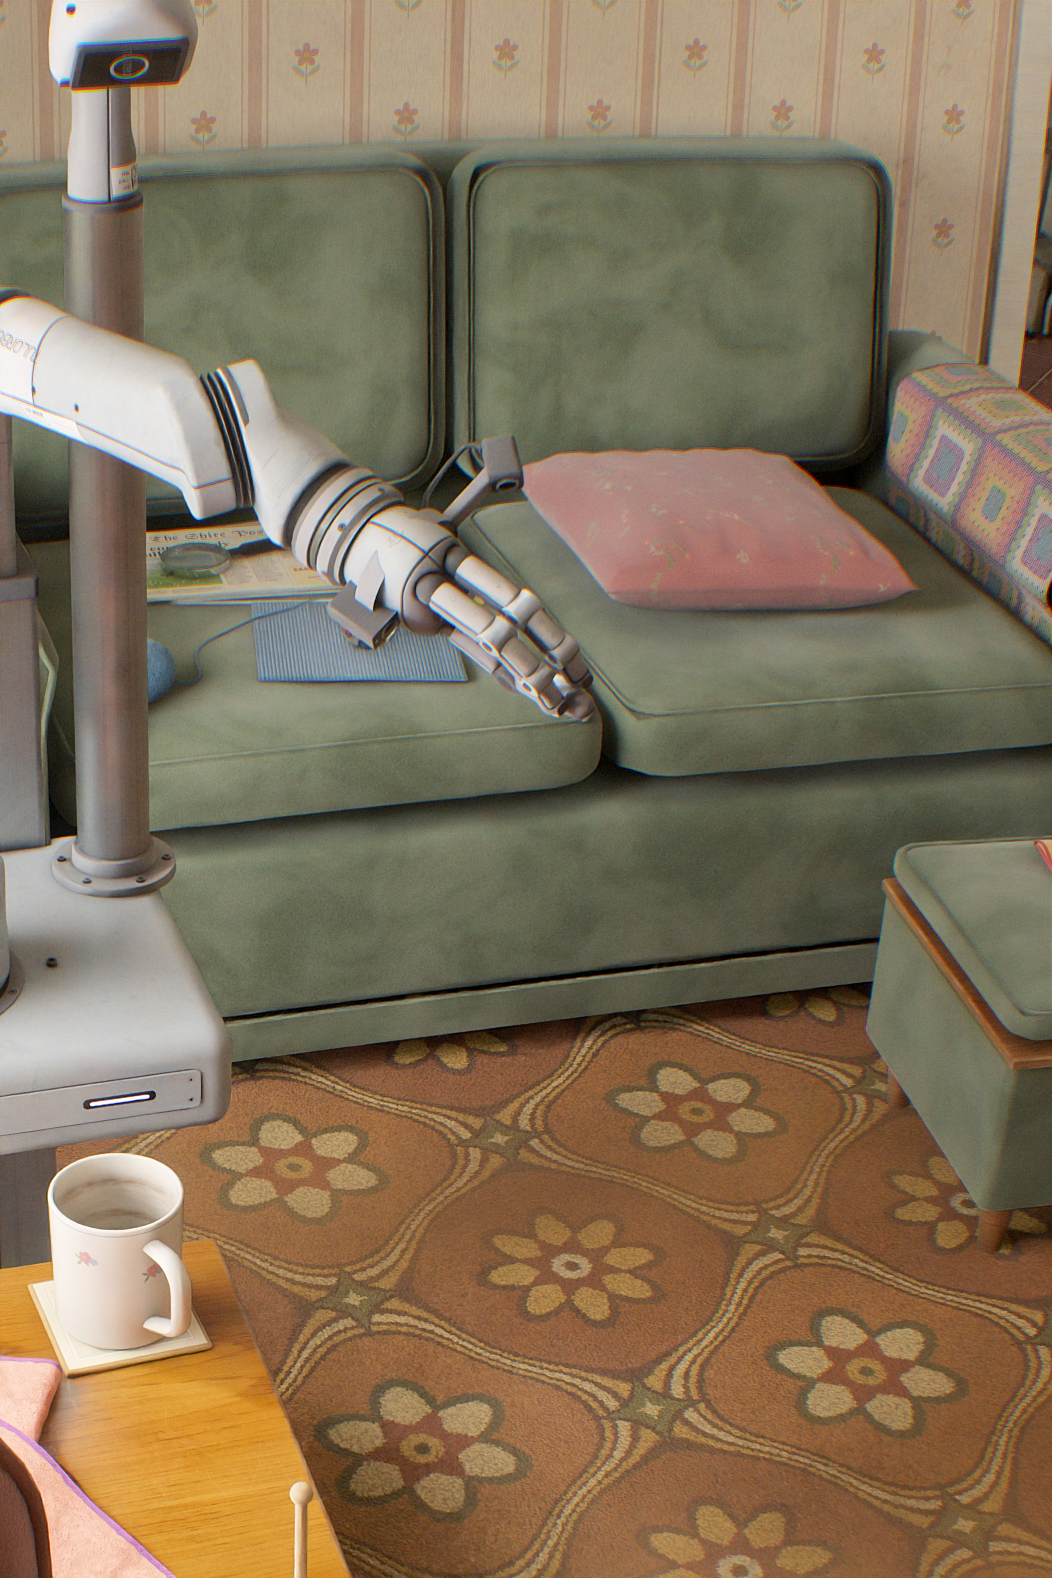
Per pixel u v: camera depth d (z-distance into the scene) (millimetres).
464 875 2906
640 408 3215
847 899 3043
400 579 1312
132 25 1495
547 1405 2588
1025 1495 2476
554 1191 2862
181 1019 1806
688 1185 2870
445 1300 2716
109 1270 1636
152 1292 1655
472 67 3218
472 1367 2633
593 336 3156
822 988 3187
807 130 3360
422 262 3086
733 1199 2850
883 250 3209
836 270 3169
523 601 1296
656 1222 2818
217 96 3174
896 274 3518
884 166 3413
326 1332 2677
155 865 1958
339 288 3053
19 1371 1656
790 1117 2972
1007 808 3017
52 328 1428
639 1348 2655
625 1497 2483
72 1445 1615
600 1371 2627
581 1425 2564
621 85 3272
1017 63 3342
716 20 3239
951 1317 2689
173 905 2845
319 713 2800
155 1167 1677
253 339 3066
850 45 3294
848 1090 3015
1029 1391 2596
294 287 3042
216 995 2925
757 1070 3046
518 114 3270
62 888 1946
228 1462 1603
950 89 3359
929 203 3460
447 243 3127
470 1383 2614
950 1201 2847
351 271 3044
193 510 1387
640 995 3049
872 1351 2648
